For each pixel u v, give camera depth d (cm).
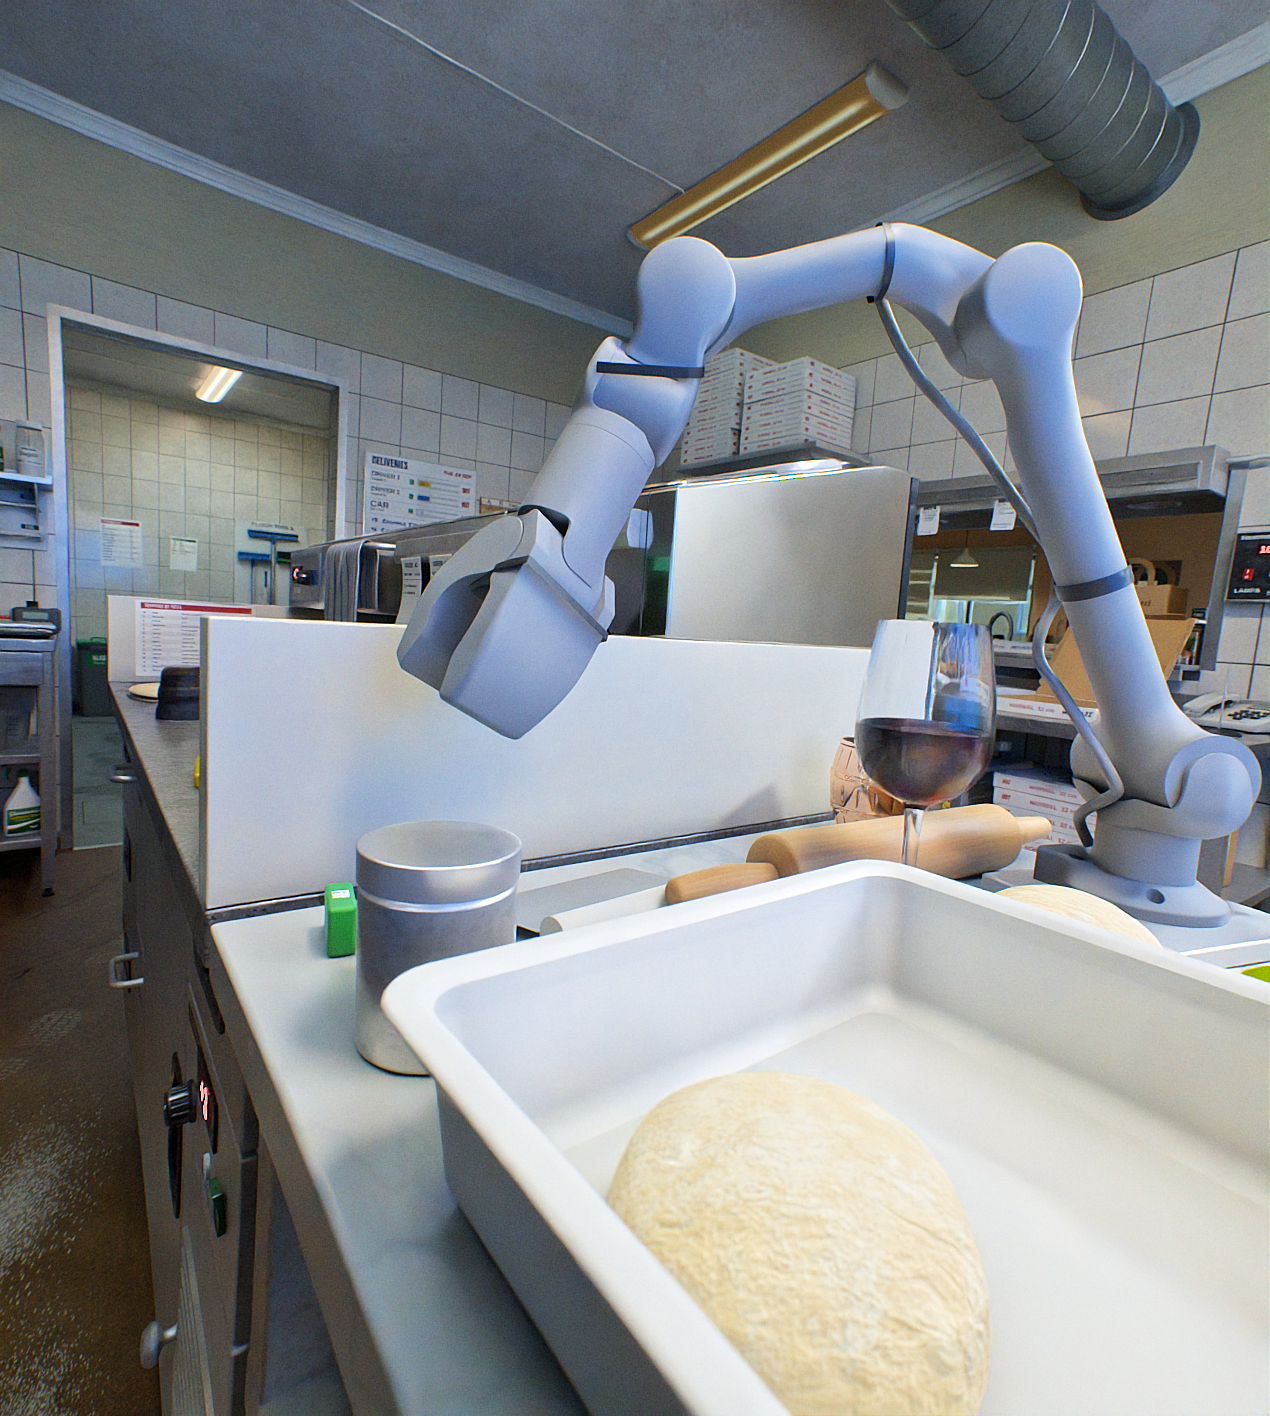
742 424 325.8
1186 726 51.8
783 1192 19.9
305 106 263.1
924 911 39.7
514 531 44.8
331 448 353.9
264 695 47.8
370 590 127.7
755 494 72.6
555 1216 15.8
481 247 351.5
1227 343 220.0
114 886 269.4
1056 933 34.6
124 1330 110.5
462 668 42.6
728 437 332.9
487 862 31.9
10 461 278.3
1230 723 197.2
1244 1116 29.1
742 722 74.7
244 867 48.4
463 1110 19.1
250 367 324.7
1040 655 57.4
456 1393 19.3
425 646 47.1
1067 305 48.1
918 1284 18.7
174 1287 81.9
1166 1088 31.0
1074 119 204.5
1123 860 54.4
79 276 284.0
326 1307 24.7
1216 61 221.2
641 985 31.2
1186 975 30.8
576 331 413.2
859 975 40.8
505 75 240.6
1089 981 33.4
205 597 697.3
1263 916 54.8
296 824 50.0
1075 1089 33.2
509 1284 22.4
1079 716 55.1
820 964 38.6
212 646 45.7
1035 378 49.3
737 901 35.1
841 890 39.8
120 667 162.6
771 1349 17.7
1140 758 52.7
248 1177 52.2
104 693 624.0
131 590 662.2
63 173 279.1
